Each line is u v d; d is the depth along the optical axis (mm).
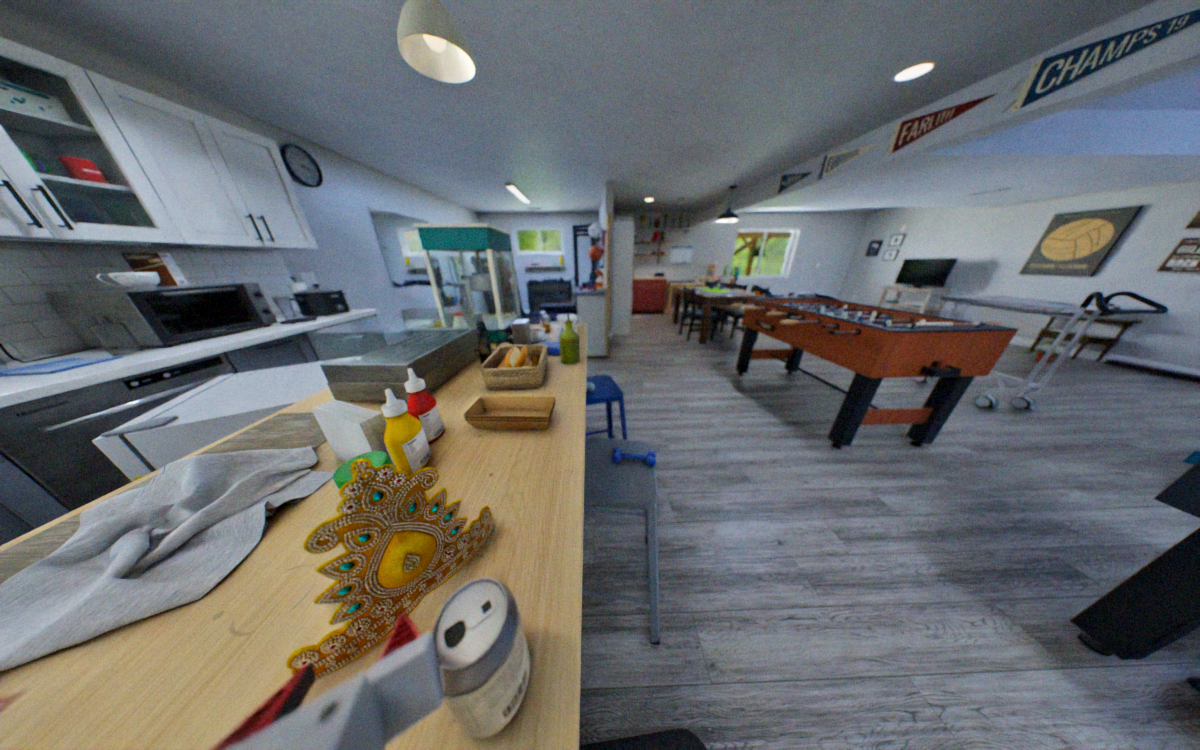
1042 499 1423
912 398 2455
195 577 323
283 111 1851
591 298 3282
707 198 4636
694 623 953
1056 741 714
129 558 315
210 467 440
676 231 5975
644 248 6102
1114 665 845
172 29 1198
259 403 841
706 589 1051
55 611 289
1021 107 1461
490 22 1181
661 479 1580
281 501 407
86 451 948
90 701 235
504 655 187
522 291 6424
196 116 1411
